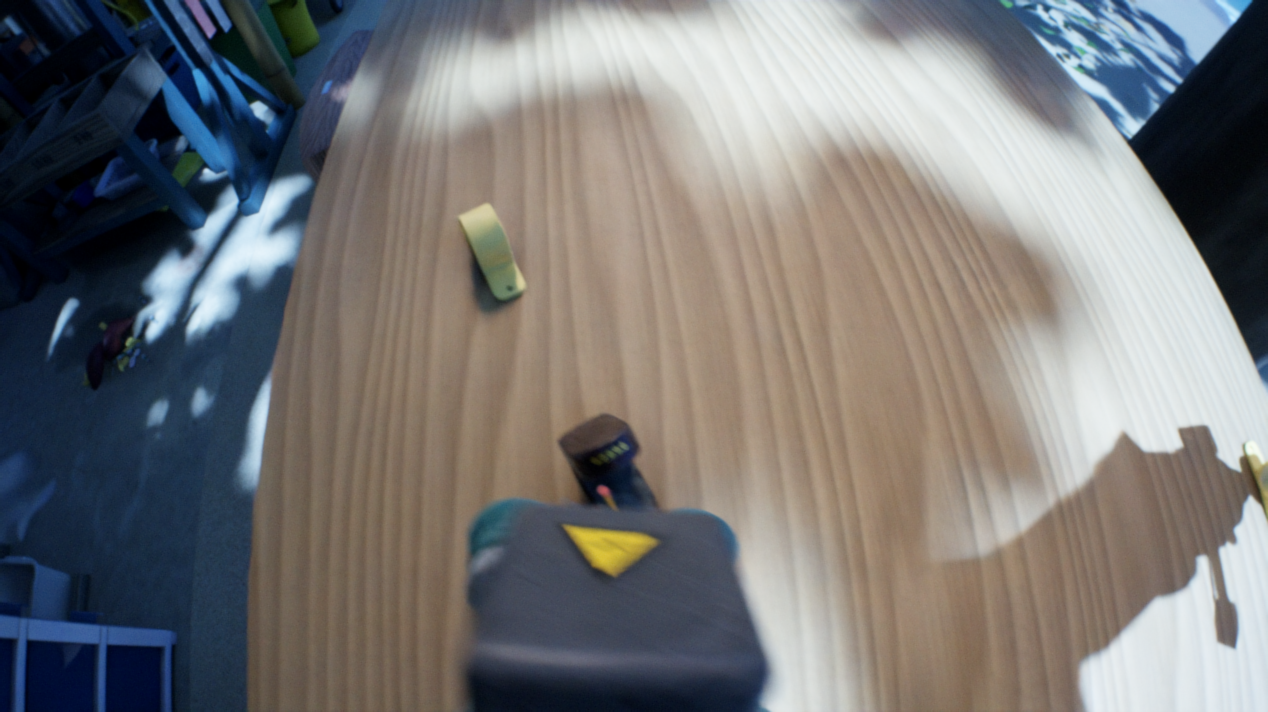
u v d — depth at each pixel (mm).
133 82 1051
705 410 269
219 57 1170
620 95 361
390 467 269
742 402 269
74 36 1178
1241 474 226
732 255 301
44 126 1039
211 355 1280
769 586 237
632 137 342
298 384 291
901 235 301
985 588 227
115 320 1293
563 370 281
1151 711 190
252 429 1189
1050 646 212
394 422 278
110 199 1323
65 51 1169
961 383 264
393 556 253
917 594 229
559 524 70
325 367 294
